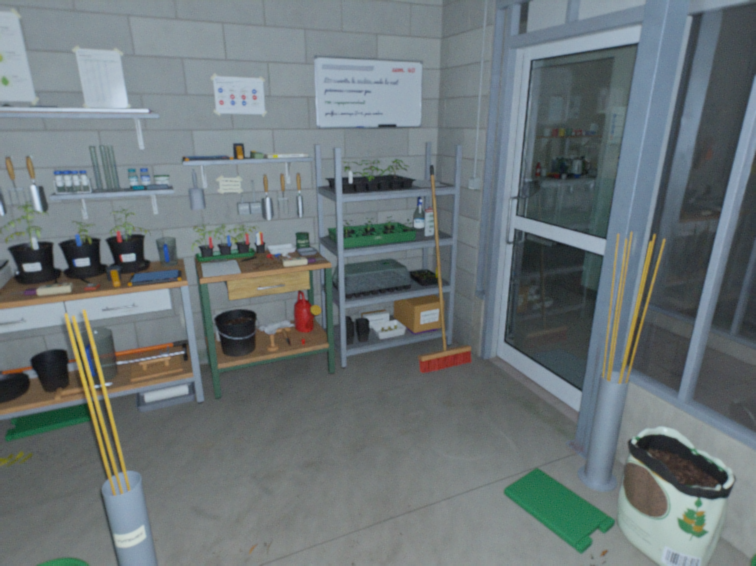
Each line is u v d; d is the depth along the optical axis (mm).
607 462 2224
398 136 3488
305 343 3186
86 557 1922
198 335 3335
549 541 1984
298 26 3001
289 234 3379
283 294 3497
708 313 1957
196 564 1886
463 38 3161
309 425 2728
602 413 2165
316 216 3423
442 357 3322
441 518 2095
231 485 2287
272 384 3150
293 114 3146
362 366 3375
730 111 3956
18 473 2377
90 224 2744
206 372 3302
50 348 2986
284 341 3215
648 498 1841
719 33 3645
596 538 1999
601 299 2252
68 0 2525
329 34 3088
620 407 2130
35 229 2767
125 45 2678
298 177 3236
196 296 3248
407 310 3609
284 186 3226
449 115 3430
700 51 3623
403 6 3224
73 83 2636
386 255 3746
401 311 3704
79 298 2496
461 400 2966
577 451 2496
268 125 3104
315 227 3441
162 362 2955
